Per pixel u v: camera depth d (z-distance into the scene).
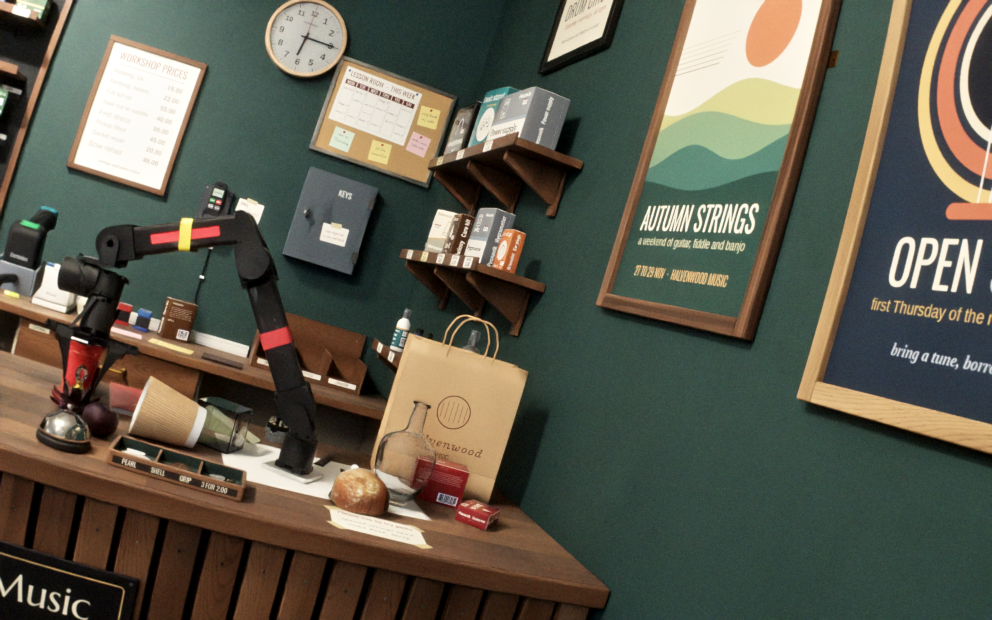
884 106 1.034
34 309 2.483
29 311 2.451
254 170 3.038
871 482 0.914
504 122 2.160
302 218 3.042
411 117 3.192
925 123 0.970
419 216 3.252
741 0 1.491
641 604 1.265
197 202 2.982
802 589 0.961
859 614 0.864
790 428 1.077
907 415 0.866
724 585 1.100
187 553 1.149
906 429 0.863
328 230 3.073
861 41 1.145
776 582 1.008
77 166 2.809
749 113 1.368
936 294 0.888
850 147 1.115
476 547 1.378
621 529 1.389
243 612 1.181
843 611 0.888
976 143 0.881
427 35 3.196
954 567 0.766
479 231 2.272
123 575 1.115
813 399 1.020
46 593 1.075
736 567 1.089
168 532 1.138
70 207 2.831
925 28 1.004
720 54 1.514
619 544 1.380
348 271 3.113
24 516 1.067
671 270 1.469
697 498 1.221
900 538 0.847
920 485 0.844
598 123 2.003
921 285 0.914
